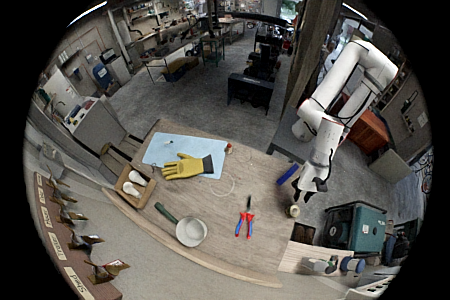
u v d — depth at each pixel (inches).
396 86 37.82
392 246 17.87
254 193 22.63
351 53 10.03
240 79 61.98
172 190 22.82
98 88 86.99
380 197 50.55
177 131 28.66
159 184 23.26
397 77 33.97
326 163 13.68
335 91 13.86
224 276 13.16
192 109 80.51
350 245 26.01
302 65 42.29
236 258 17.69
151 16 91.77
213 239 19.18
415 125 24.62
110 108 71.52
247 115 77.66
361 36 62.69
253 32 181.57
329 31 27.60
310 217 51.34
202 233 19.50
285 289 11.94
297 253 22.44
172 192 22.65
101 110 44.34
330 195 55.30
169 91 90.93
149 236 15.28
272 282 12.81
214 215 21.00
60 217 3.66
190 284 8.67
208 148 26.50
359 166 61.85
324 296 8.61
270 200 22.00
